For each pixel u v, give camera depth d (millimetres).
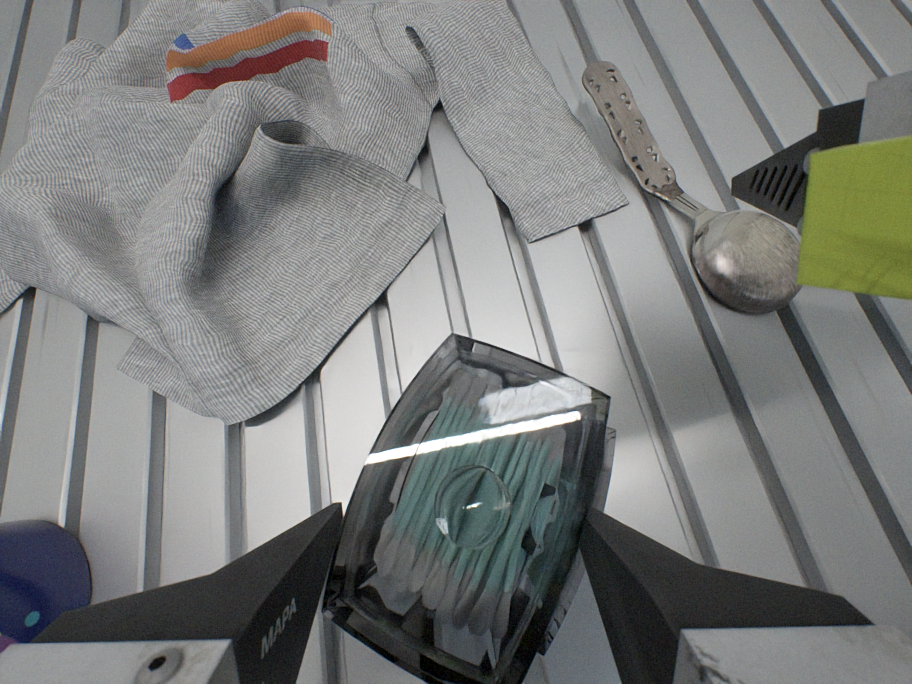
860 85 237
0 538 162
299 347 201
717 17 261
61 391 209
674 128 236
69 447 200
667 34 260
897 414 179
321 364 204
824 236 60
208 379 175
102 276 177
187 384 184
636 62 254
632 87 248
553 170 225
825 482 173
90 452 198
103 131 204
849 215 57
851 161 55
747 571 165
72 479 197
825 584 163
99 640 67
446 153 241
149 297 172
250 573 85
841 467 174
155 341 179
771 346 193
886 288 55
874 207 54
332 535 117
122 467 195
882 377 185
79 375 212
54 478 195
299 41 214
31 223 188
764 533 168
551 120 240
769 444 179
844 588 161
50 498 192
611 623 94
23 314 229
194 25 248
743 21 259
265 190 203
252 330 200
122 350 214
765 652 61
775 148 234
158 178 222
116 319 176
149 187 221
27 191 189
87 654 62
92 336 224
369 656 164
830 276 61
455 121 241
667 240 223
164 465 194
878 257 55
